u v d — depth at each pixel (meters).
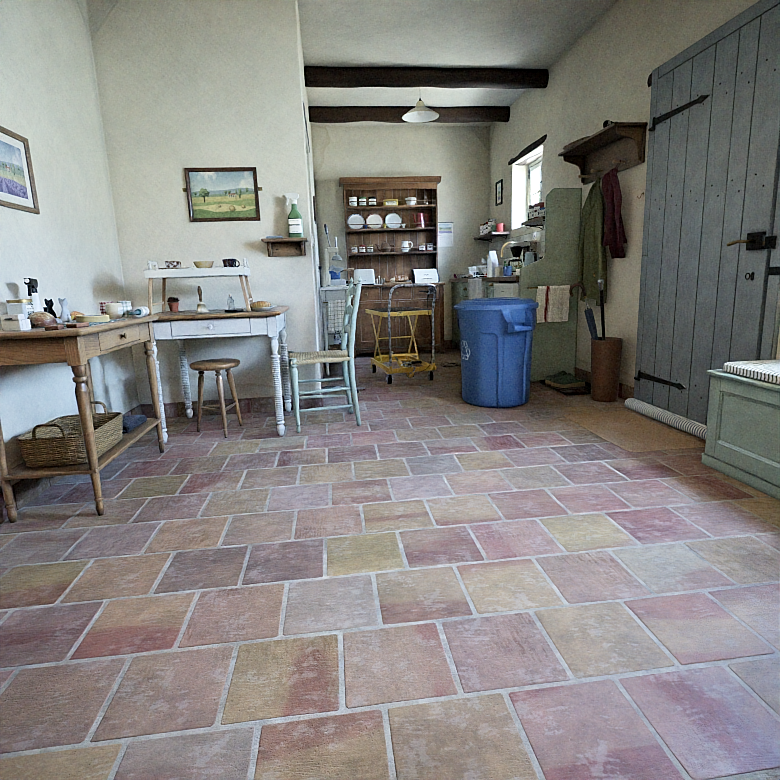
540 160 5.285
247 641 1.312
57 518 2.067
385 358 5.157
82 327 2.003
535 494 2.129
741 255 2.525
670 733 1.006
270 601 1.473
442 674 1.177
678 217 2.958
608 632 1.294
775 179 2.317
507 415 3.359
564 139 4.363
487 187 6.382
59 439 2.048
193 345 3.556
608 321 3.841
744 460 2.158
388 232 6.308
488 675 1.169
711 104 2.663
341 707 1.097
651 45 3.167
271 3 3.222
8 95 2.277
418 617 1.379
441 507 2.039
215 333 2.919
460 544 1.750
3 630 1.388
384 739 1.015
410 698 1.112
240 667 1.222
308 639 1.309
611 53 3.599
